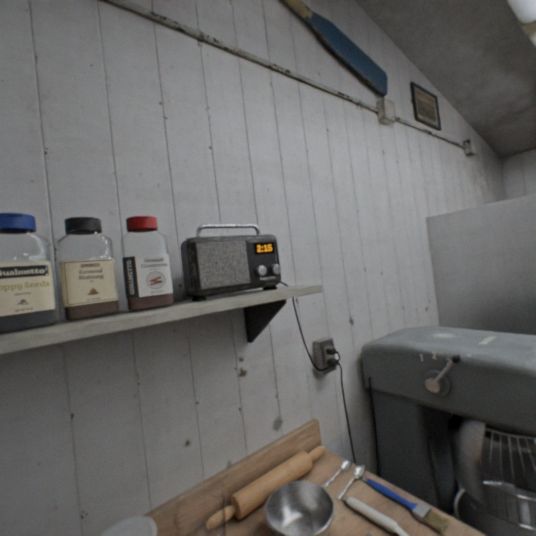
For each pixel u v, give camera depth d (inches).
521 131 92.77
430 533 26.30
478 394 34.33
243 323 36.40
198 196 34.30
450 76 74.35
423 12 59.61
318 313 44.38
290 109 44.72
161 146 32.19
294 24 47.00
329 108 50.43
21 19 25.72
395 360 42.38
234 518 30.48
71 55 27.78
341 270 48.48
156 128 32.04
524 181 103.81
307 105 47.11
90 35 28.92
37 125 25.72
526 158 102.90
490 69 71.53
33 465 23.58
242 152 38.63
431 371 37.85
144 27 32.25
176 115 33.57
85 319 22.69
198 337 32.77
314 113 47.96
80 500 25.18
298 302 42.20
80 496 25.20
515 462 58.03
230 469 32.83
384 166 59.51
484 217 58.91
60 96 26.95
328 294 46.08
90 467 25.80
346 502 30.82
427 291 65.54
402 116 65.85
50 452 24.28
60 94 26.96
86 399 26.07
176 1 34.86
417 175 67.62
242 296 27.40
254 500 30.72
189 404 31.50
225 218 36.20
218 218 35.62
